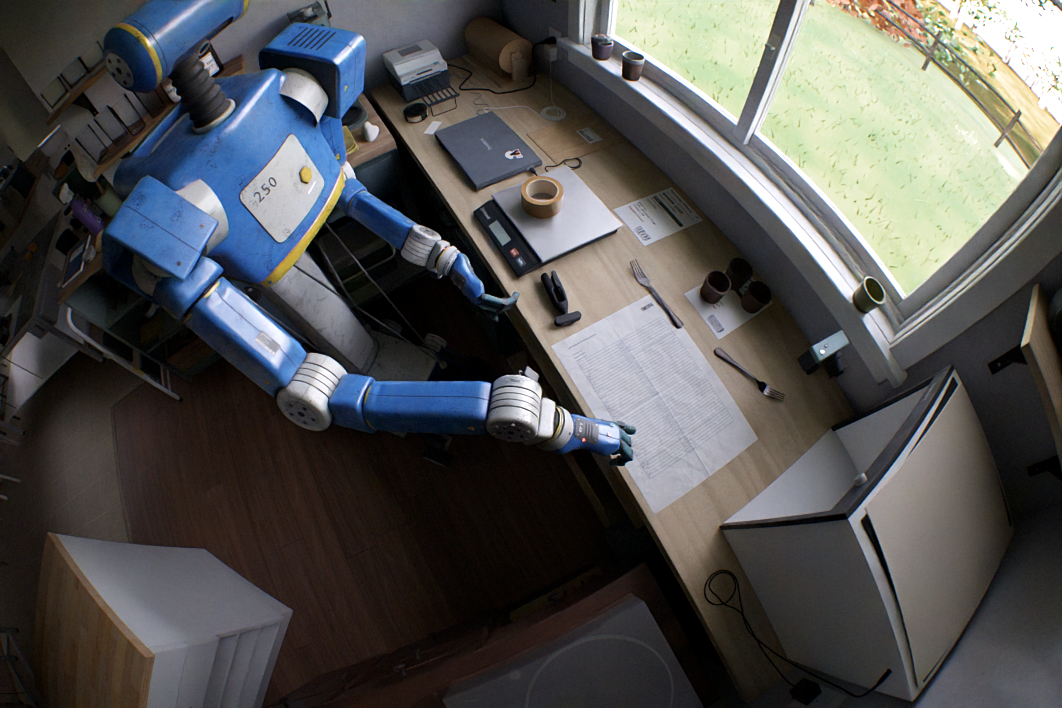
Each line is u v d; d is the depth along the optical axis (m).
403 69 1.224
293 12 0.925
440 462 1.641
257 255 0.637
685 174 1.028
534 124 1.218
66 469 1.824
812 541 0.451
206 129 0.472
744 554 0.672
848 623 0.391
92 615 0.666
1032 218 0.206
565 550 1.544
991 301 0.334
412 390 0.585
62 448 1.887
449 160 1.176
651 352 0.894
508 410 0.525
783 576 0.553
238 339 0.526
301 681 1.371
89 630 0.646
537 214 0.999
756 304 0.862
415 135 1.242
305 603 1.515
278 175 0.597
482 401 0.553
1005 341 0.327
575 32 1.032
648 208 1.050
